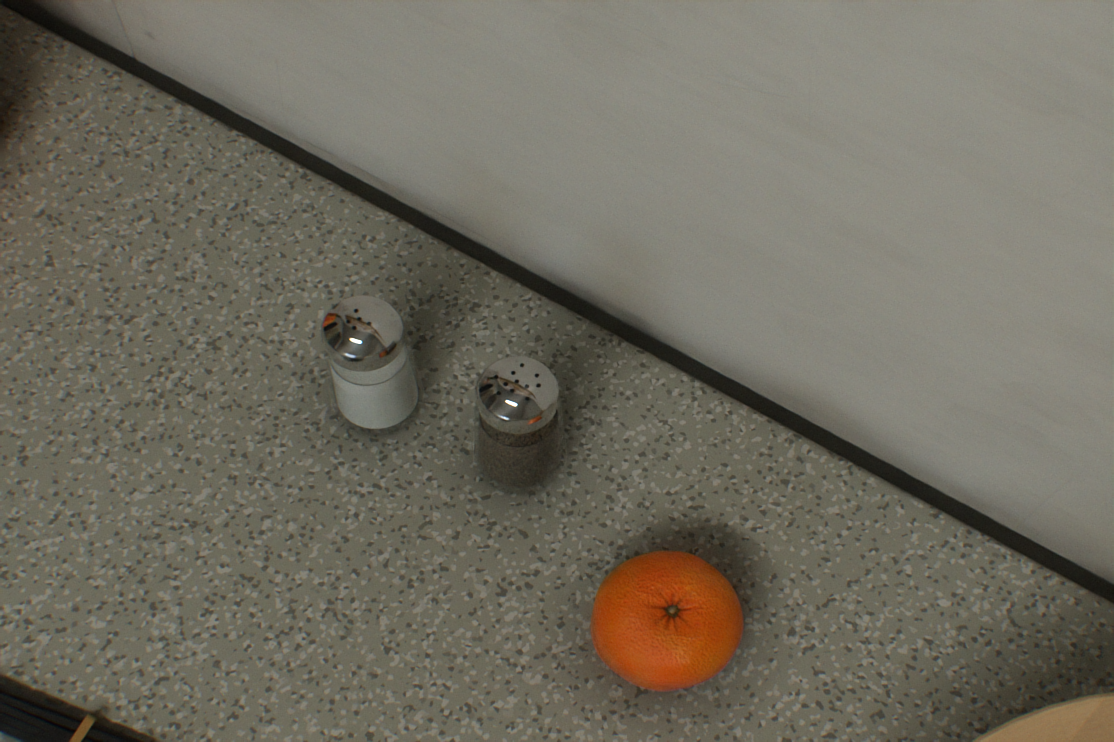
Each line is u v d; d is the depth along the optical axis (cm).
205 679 74.3
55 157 85.8
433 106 76.3
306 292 82.7
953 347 69.0
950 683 74.9
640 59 63.9
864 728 74.0
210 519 77.6
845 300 70.6
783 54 58.7
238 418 79.8
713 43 60.4
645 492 78.6
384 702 74.1
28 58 88.3
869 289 68.8
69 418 79.6
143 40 88.0
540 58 67.8
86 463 78.6
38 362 80.8
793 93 60.3
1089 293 60.6
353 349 72.3
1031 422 70.6
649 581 71.9
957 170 58.8
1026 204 58.3
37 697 73.8
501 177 78.6
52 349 81.1
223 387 80.4
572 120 70.5
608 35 63.7
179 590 76.1
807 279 70.9
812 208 66.0
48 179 85.2
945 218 61.6
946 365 70.5
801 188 65.2
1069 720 67.6
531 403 71.2
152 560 76.6
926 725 74.1
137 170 85.5
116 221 84.2
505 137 75.0
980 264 62.9
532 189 77.8
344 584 76.3
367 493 78.3
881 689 74.8
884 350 72.3
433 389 80.6
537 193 77.9
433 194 84.2
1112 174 54.4
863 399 77.2
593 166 72.8
